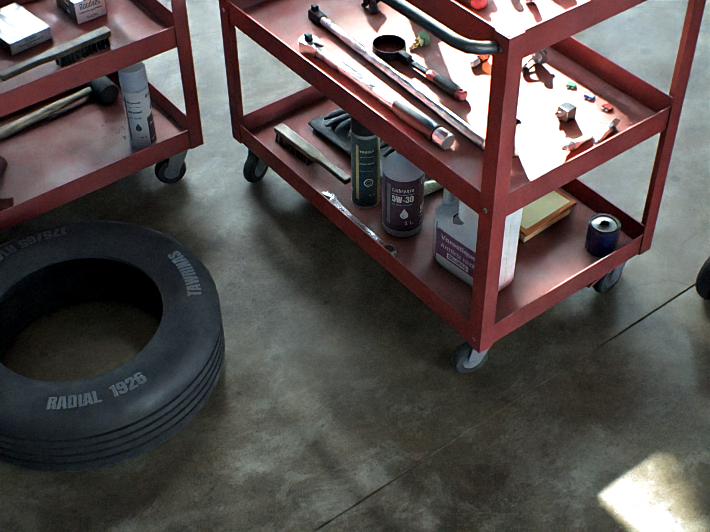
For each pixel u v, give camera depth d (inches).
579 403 91.21
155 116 111.95
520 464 86.93
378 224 100.07
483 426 89.62
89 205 109.44
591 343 95.91
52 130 110.47
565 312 98.56
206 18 133.80
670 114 86.95
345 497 84.89
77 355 95.41
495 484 85.62
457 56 95.44
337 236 105.91
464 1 75.92
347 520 83.43
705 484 85.41
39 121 111.55
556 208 99.04
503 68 71.17
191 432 89.43
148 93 105.27
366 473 86.46
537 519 83.33
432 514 83.74
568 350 95.36
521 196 80.53
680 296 99.84
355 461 87.28
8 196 103.30
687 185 110.86
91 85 113.06
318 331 97.19
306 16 100.23
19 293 99.60
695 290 100.37
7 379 84.70
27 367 94.48
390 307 99.18
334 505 84.39
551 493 84.98
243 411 90.93
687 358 94.58
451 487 85.46
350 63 94.81
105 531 82.89
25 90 93.36
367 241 96.60
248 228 106.82
